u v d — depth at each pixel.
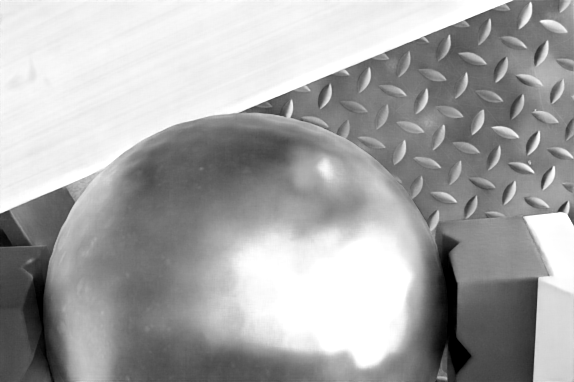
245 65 0.185
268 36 0.183
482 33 0.809
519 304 0.121
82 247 0.117
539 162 0.845
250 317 0.108
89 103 0.191
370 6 0.179
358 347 0.111
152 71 0.188
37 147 0.196
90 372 0.114
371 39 0.181
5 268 0.128
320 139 0.121
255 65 0.185
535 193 0.856
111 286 0.112
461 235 0.129
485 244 0.127
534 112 0.829
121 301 0.111
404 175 0.862
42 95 0.192
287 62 0.184
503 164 0.849
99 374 0.113
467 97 0.830
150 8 0.183
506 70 0.818
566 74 0.814
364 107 0.843
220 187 0.113
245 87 0.187
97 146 0.195
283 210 0.112
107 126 0.193
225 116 0.125
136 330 0.110
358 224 0.114
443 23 0.179
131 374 0.111
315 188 0.114
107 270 0.113
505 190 0.858
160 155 0.119
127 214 0.114
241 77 0.186
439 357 0.123
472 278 0.121
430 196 0.867
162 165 0.117
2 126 0.195
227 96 0.188
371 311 0.112
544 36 0.804
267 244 0.110
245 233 0.110
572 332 0.117
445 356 0.136
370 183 0.119
